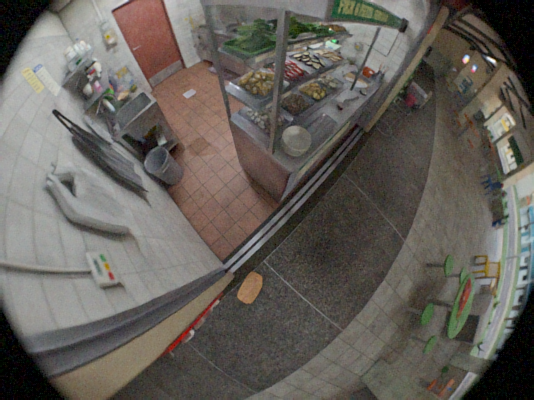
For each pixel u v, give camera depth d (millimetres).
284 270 1562
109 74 1265
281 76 471
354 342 1238
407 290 1395
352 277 1515
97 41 810
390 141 2091
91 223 340
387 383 600
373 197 1800
